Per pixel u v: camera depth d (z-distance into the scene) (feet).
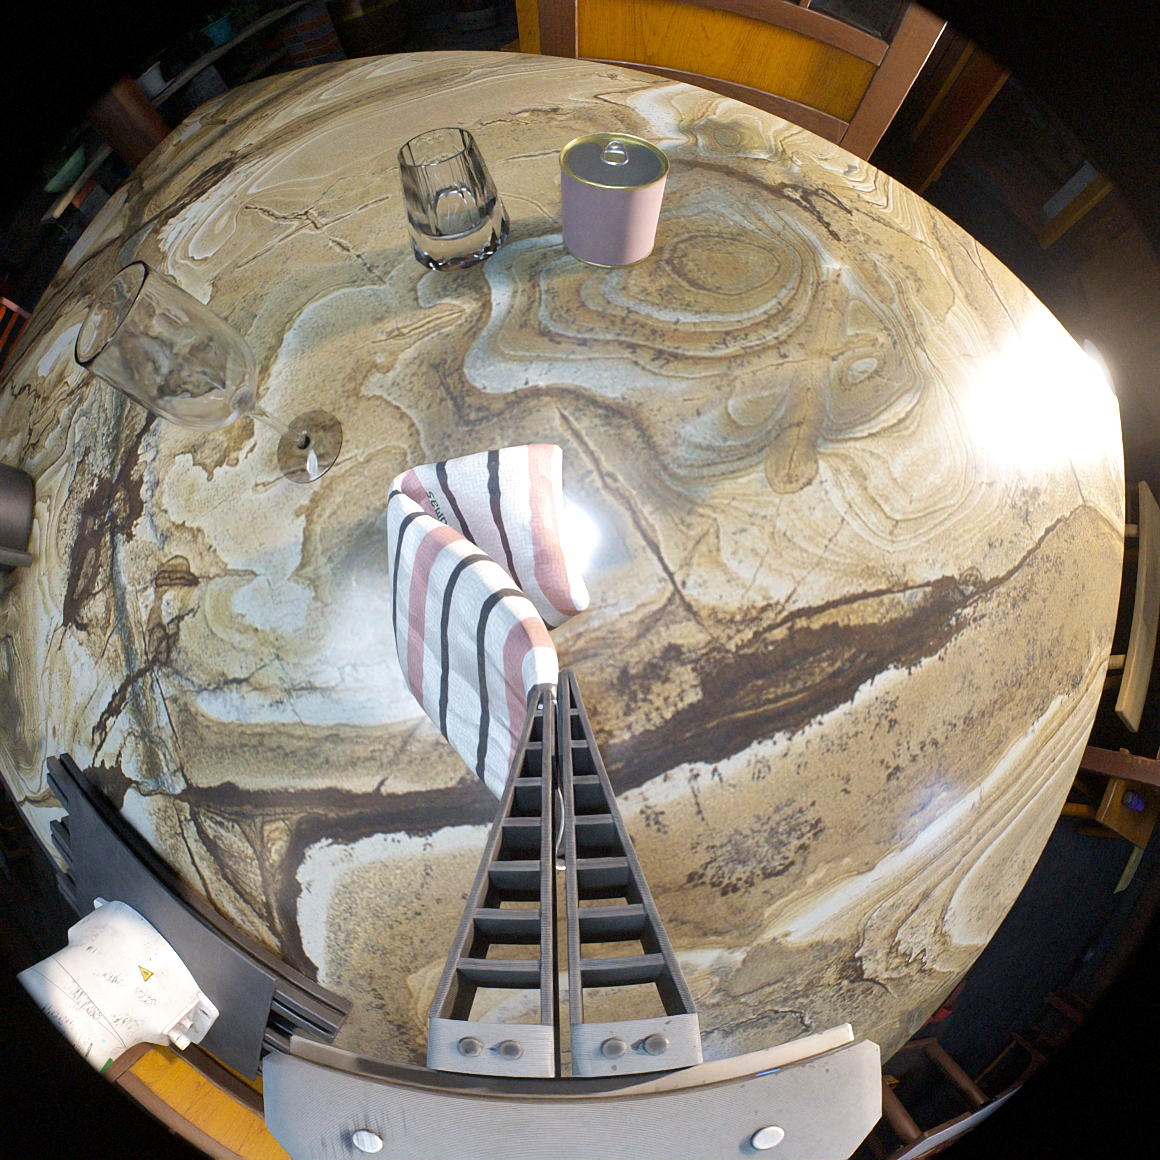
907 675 1.021
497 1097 0.176
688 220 1.106
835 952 0.971
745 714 1.023
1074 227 2.766
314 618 1.047
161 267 1.144
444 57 1.207
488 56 1.199
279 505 1.066
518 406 1.072
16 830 3.014
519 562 0.868
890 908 0.976
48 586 1.068
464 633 0.696
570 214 0.939
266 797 1.020
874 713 1.017
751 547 1.046
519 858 0.382
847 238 1.104
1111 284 2.610
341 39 3.293
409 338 1.088
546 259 1.099
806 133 1.146
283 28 2.150
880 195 1.123
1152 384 2.959
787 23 0.851
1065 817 3.364
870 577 1.038
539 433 1.067
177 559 1.062
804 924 0.982
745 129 1.143
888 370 1.072
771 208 1.111
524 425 1.069
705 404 1.068
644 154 0.813
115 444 1.093
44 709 1.038
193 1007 0.746
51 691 1.042
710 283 1.090
